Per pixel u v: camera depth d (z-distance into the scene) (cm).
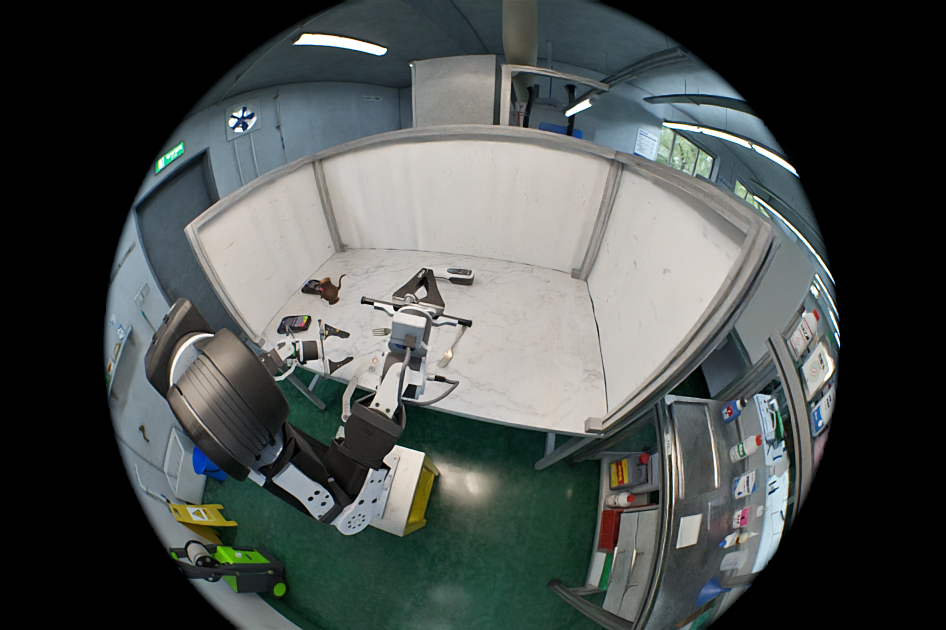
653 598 16.1
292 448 15.5
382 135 63.6
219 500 66.2
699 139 146.2
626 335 58.3
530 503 100.2
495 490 105.4
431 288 36.7
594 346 76.2
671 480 37.2
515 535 89.3
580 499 99.2
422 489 92.5
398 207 96.1
